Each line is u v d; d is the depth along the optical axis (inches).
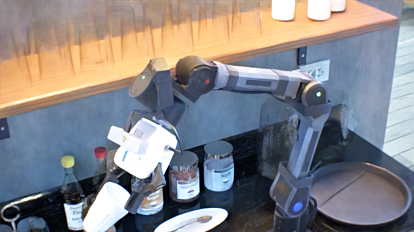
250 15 60.28
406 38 205.50
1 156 54.54
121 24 55.03
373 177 64.63
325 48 69.35
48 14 51.00
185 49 51.86
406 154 134.79
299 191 51.73
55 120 55.87
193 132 64.89
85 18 52.95
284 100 50.28
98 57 50.65
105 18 53.94
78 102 56.30
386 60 75.84
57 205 59.17
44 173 57.73
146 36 55.11
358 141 72.14
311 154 51.32
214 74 42.80
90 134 58.50
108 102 57.97
